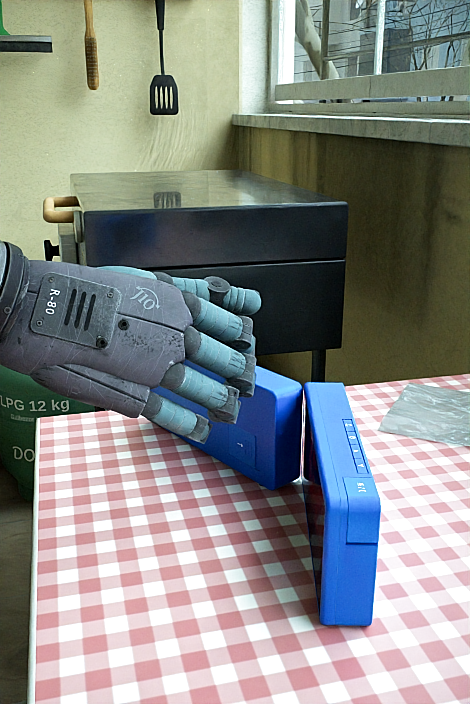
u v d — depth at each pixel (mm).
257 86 1950
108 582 401
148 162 1938
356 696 323
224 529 451
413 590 394
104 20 1798
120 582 401
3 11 1735
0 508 1841
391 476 516
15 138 1835
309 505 436
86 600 387
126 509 474
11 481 1974
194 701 321
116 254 879
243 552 428
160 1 1764
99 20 1795
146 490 497
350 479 358
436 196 1003
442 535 445
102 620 371
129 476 516
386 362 1205
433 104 1139
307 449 455
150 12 1818
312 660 344
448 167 966
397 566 415
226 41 1887
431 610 378
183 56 1872
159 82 1818
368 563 348
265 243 923
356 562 348
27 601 1494
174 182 1177
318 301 969
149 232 880
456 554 426
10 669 1314
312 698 322
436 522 458
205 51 1882
